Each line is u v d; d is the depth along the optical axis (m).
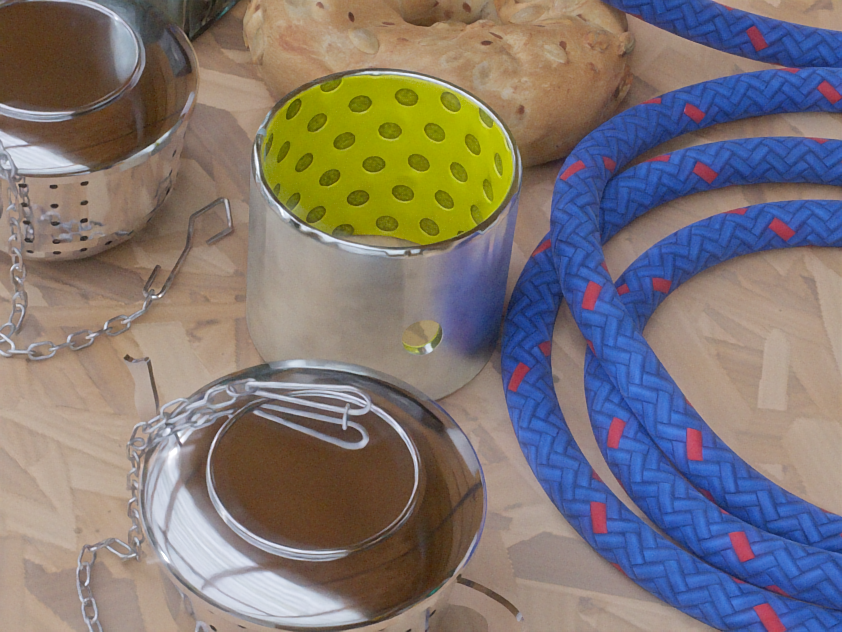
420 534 0.421
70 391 0.497
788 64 0.574
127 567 0.467
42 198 0.489
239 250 0.529
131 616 0.459
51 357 0.503
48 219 0.495
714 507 0.473
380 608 0.413
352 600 0.412
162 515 0.422
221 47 0.575
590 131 0.545
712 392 0.510
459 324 0.486
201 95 0.563
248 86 0.566
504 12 0.566
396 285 0.470
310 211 0.522
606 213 0.531
